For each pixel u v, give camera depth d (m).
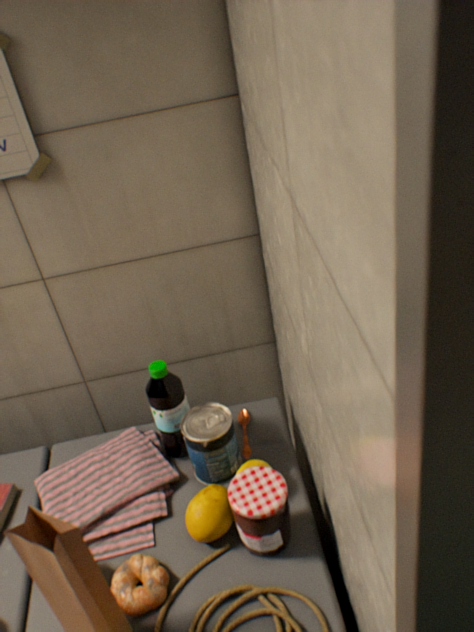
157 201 1.048
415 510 0.388
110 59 0.908
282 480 0.896
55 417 1.295
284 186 0.678
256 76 0.719
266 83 0.652
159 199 1.047
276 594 0.881
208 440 0.986
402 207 0.291
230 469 1.043
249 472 0.917
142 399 1.300
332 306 0.539
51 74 0.909
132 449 1.104
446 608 0.457
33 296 1.120
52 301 1.132
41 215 1.033
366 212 0.364
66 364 1.219
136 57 0.912
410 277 0.301
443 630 0.476
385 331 0.378
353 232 0.406
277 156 0.684
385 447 0.445
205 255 1.122
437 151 0.243
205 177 1.036
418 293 0.294
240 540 0.961
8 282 1.096
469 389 0.324
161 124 0.974
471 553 0.418
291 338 0.941
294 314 0.836
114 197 1.033
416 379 0.327
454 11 0.214
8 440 1.313
